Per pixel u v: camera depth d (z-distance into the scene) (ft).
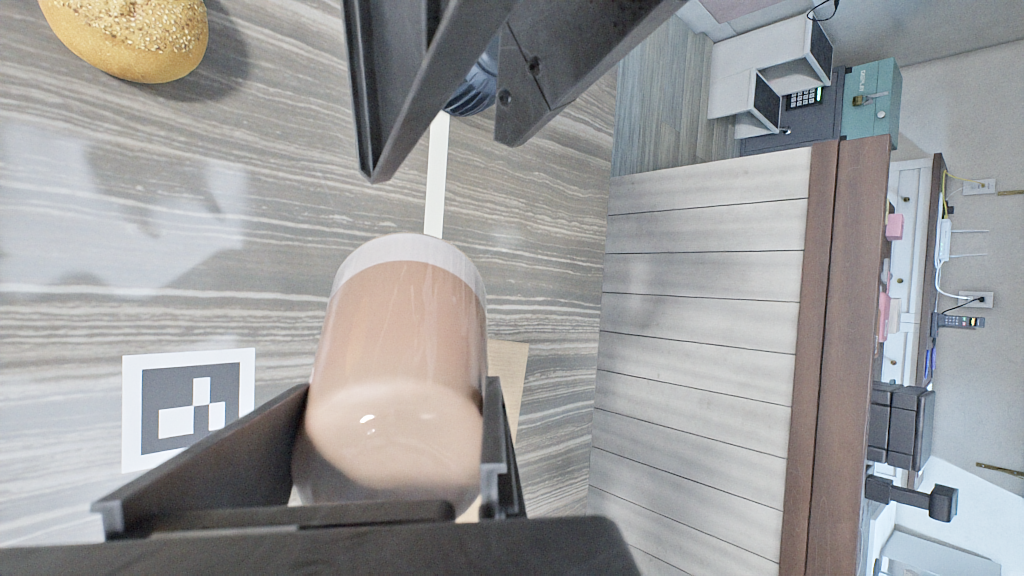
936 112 8.173
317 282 1.153
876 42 7.856
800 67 8.249
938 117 8.151
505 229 1.570
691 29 7.617
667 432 3.550
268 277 1.077
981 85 7.787
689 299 3.485
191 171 0.965
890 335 7.598
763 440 3.073
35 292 0.820
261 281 1.067
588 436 1.953
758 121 8.702
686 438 3.443
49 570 0.200
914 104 8.392
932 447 7.972
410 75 0.379
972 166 7.811
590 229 1.886
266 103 1.054
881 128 7.657
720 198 3.362
